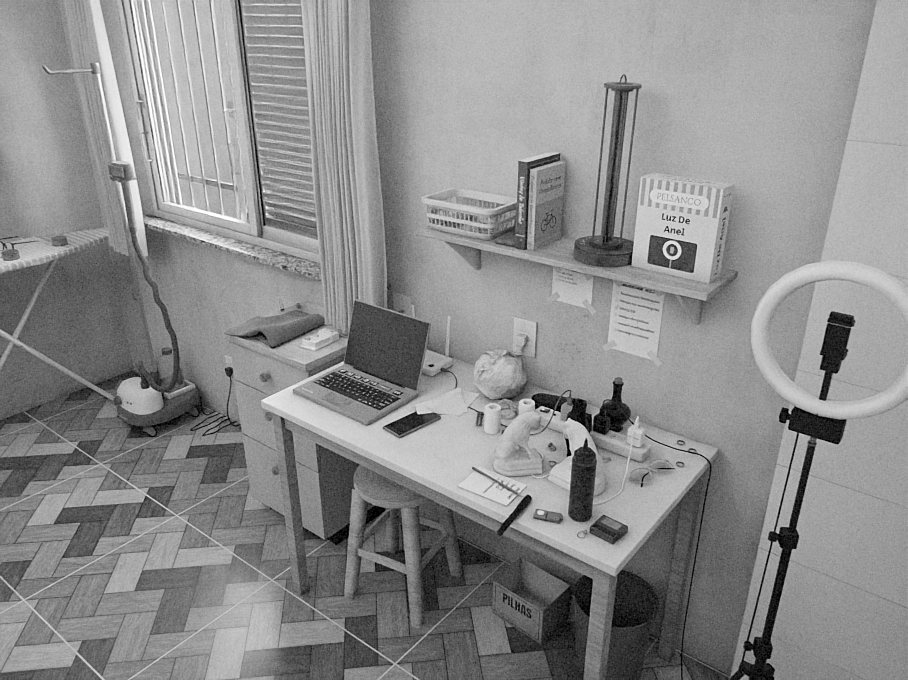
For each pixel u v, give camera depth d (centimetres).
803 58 155.5
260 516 291.6
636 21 174.7
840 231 150.6
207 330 346.0
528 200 190.3
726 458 198.2
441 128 221.2
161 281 357.8
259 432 272.9
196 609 246.8
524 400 206.4
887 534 164.8
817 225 164.7
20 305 353.6
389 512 260.9
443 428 207.4
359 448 199.0
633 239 193.9
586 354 215.5
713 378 192.8
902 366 151.6
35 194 345.9
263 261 283.9
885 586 169.1
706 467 192.3
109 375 399.3
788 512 178.0
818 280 126.6
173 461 327.0
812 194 163.2
